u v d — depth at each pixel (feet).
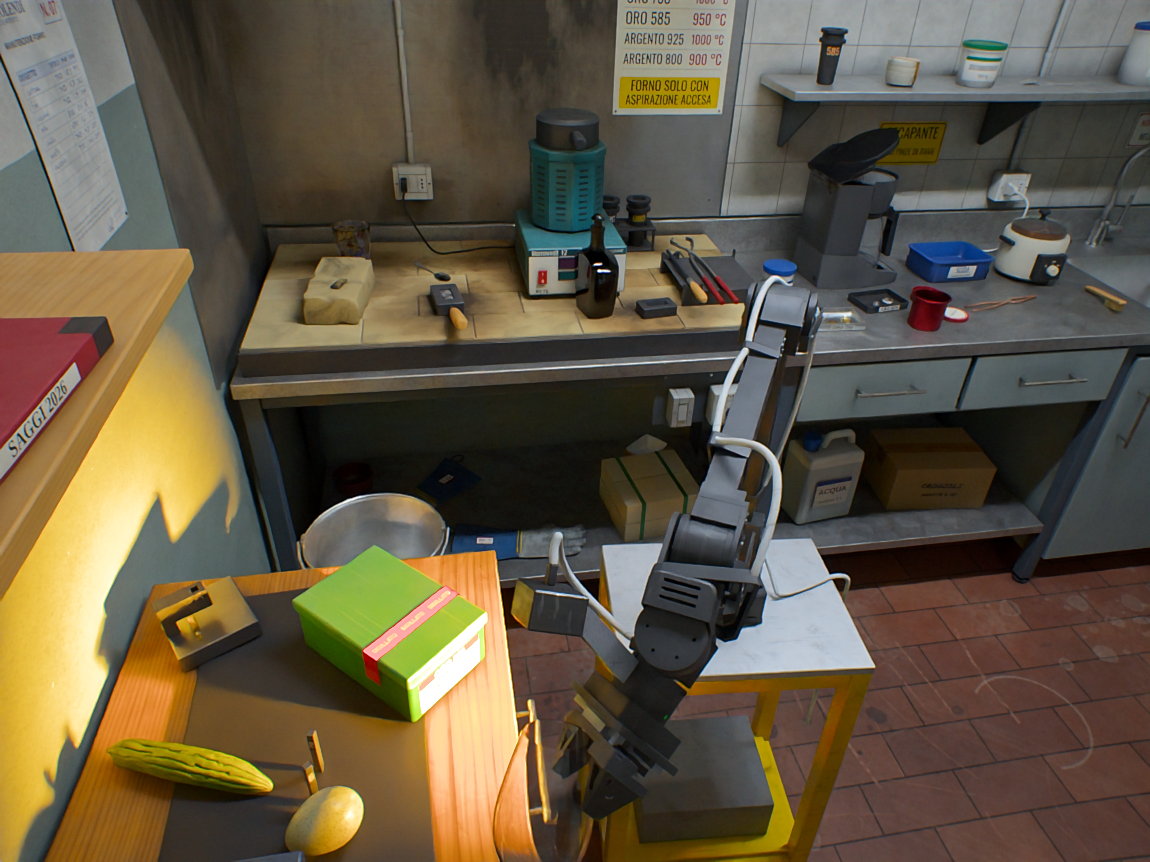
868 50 6.960
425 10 6.165
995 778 6.295
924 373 6.327
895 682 7.043
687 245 7.209
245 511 5.677
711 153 7.206
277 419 6.944
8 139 2.884
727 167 7.300
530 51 6.462
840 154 6.745
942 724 6.697
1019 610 7.845
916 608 7.809
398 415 8.118
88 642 3.177
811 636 4.149
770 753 5.633
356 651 3.131
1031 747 6.545
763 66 6.867
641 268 6.727
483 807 2.888
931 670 7.173
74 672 3.049
